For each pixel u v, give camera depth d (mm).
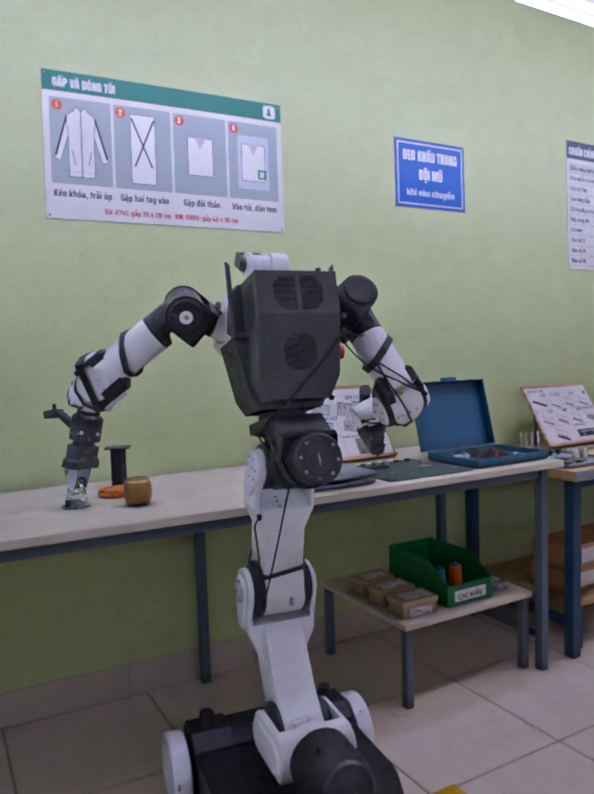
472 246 3132
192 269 2489
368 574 2601
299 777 1450
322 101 2726
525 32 3255
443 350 3069
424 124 2976
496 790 1820
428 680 2472
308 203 2711
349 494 2015
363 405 1944
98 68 2301
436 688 2409
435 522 3082
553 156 3371
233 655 2615
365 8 2809
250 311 1531
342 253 2795
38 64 2208
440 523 2977
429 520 3065
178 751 1749
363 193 2835
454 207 3069
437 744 2056
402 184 2926
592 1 2400
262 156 2604
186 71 2450
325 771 1392
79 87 2270
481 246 3159
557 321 3421
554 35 3352
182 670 2517
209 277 2522
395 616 2326
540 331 3365
